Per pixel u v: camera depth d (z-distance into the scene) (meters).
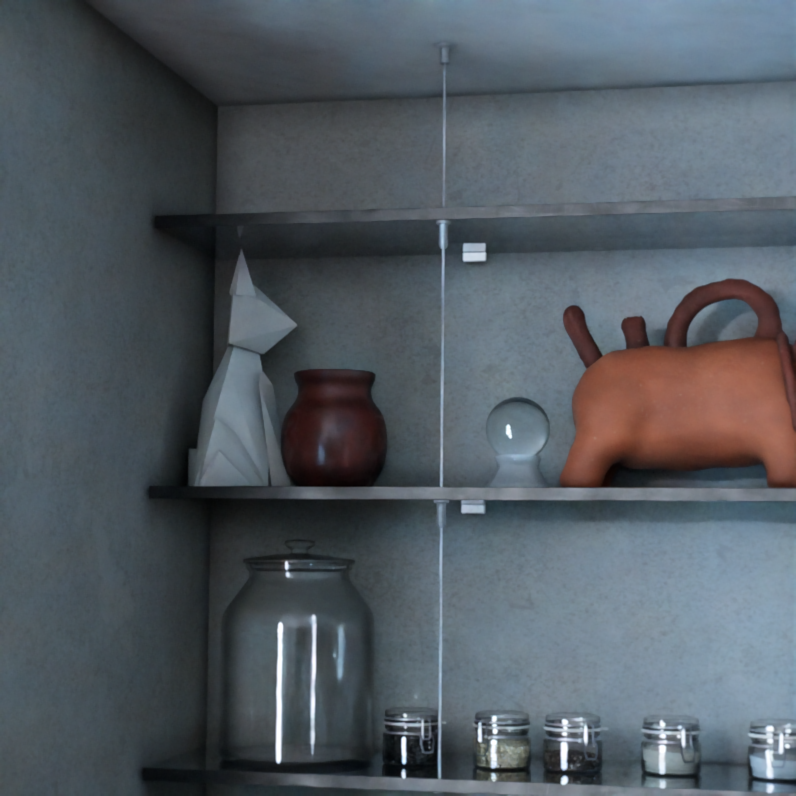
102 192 1.958
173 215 2.108
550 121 2.277
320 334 2.318
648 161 2.246
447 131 2.304
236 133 2.364
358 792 2.259
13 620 1.719
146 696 2.085
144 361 2.086
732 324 2.208
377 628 2.271
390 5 1.917
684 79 2.212
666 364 2.043
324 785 2.015
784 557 2.172
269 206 2.346
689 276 2.224
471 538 2.255
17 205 1.735
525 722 2.079
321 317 2.319
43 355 1.795
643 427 2.030
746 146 2.222
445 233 2.045
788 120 2.214
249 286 2.191
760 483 2.185
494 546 2.248
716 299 2.084
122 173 2.019
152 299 2.114
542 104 2.281
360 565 2.282
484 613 2.243
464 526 2.258
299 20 1.975
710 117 2.234
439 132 2.306
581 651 2.214
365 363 2.302
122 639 2.009
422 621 2.259
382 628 2.269
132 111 2.053
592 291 2.248
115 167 1.997
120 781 2.000
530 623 2.230
